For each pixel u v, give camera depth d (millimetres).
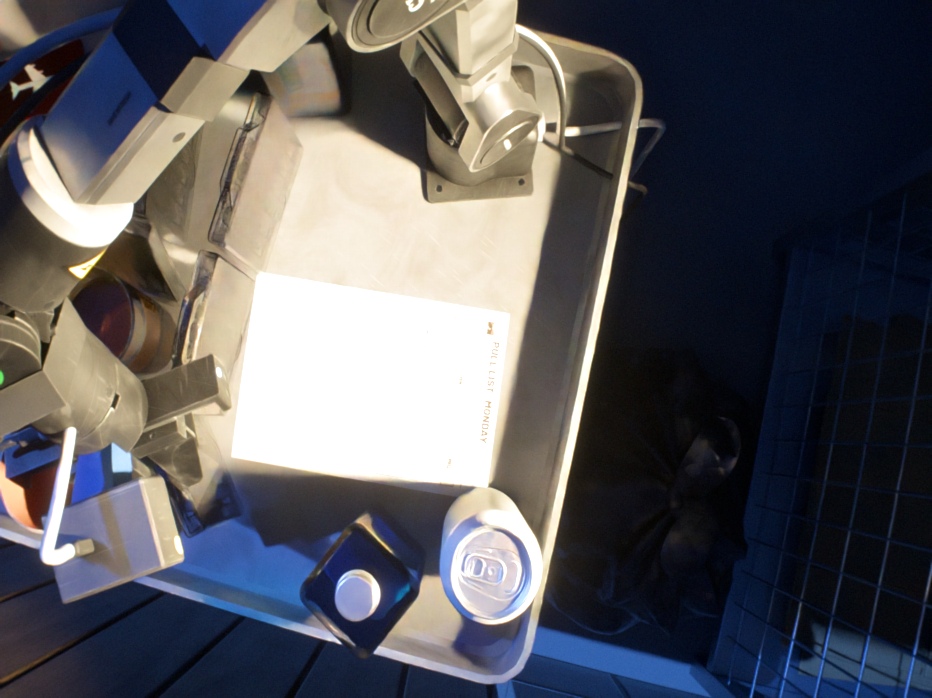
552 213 705
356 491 693
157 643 1147
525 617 671
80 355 427
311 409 695
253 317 700
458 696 1299
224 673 1112
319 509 692
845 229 1251
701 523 985
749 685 1359
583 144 709
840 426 1343
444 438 694
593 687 1347
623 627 1293
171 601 1365
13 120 350
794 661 1361
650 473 1084
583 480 1121
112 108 317
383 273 703
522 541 519
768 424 1384
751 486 1378
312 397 696
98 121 321
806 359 1390
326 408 695
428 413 695
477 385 696
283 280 702
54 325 395
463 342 699
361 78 712
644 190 714
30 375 381
